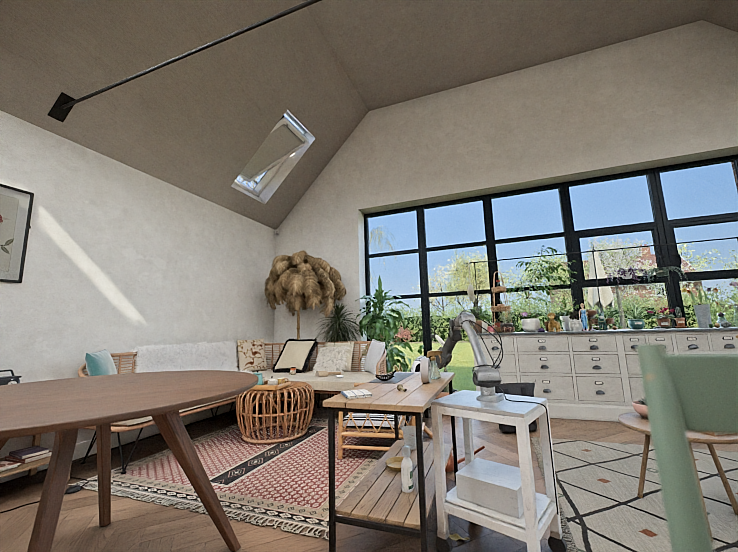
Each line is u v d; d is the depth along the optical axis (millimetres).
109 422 874
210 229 4113
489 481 1362
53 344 2571
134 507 1864
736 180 3689
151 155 3312
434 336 2142
